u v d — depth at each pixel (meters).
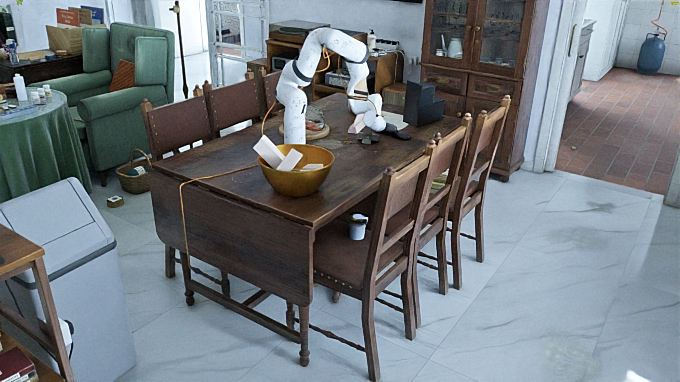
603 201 3.898
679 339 2.582
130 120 3.942
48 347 1.534
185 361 2.390
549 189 4.059
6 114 3.022
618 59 7.802
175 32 7.549
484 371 2.375
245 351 2.455
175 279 2.937
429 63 4.132
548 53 3.976
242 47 5.702
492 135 2.839
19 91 3.306
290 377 2.320
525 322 2.678
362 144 2.695
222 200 2.193
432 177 2.310
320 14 4.970
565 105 4.090
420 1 4.364
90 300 2.056
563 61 3.945
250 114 3.143
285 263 2.109
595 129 5.317
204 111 2.827
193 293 2.718
